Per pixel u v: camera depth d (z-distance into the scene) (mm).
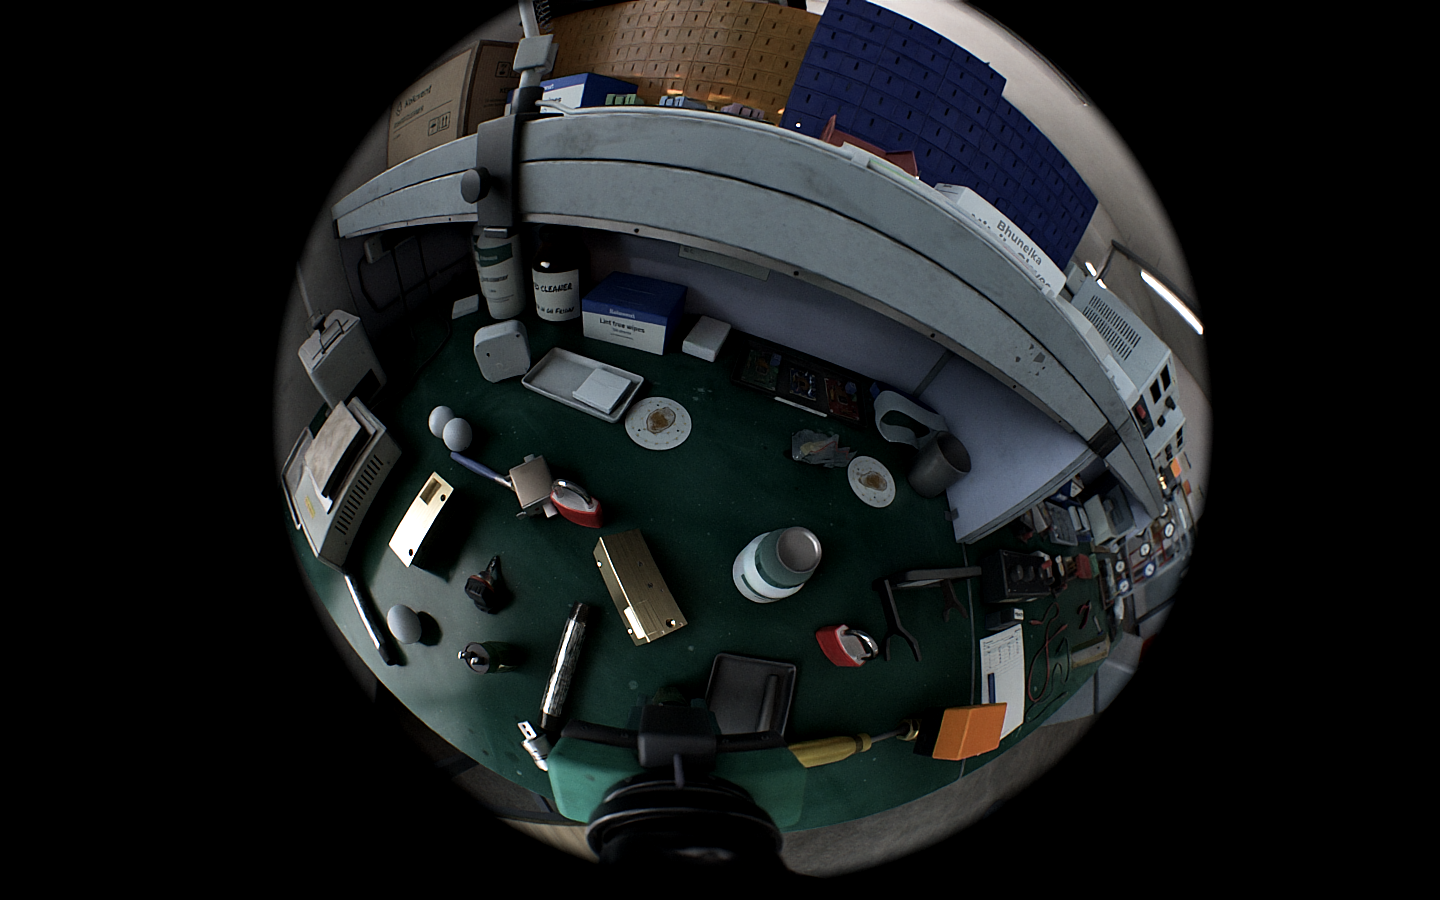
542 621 203
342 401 149
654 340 463
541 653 182
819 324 554
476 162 100
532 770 86
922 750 131
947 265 134
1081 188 208
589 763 52
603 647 209
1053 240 332
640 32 220
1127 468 195
